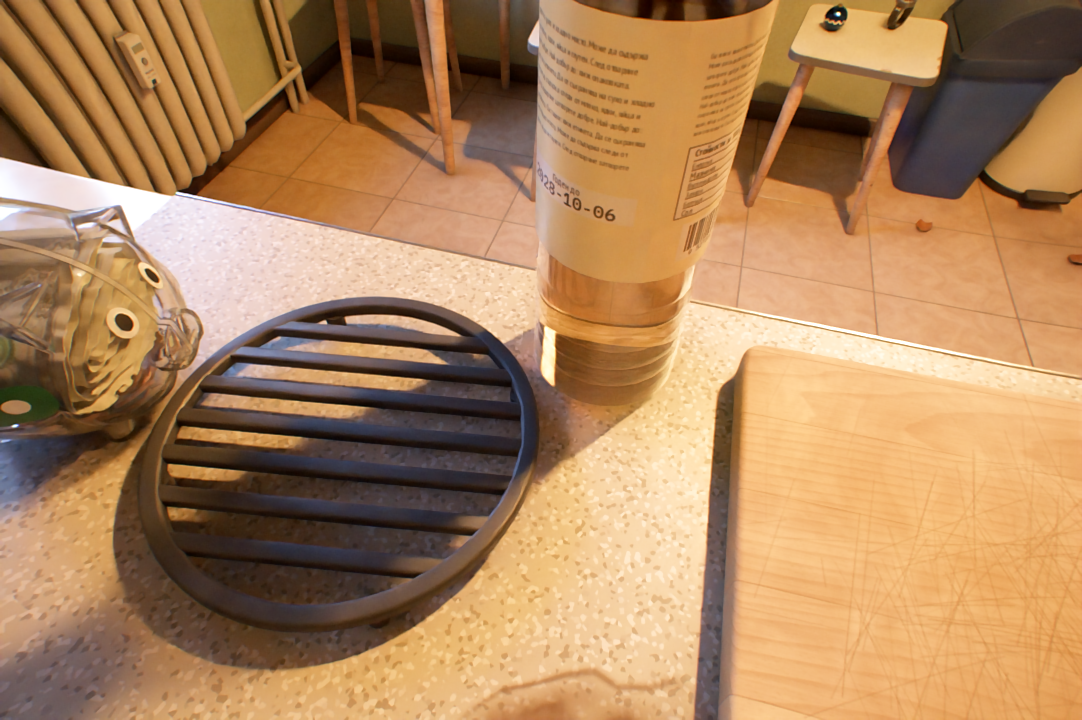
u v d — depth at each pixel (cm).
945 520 27.6
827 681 23.3
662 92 20.4
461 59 234.8
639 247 25.1
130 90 142.1
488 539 26.9
